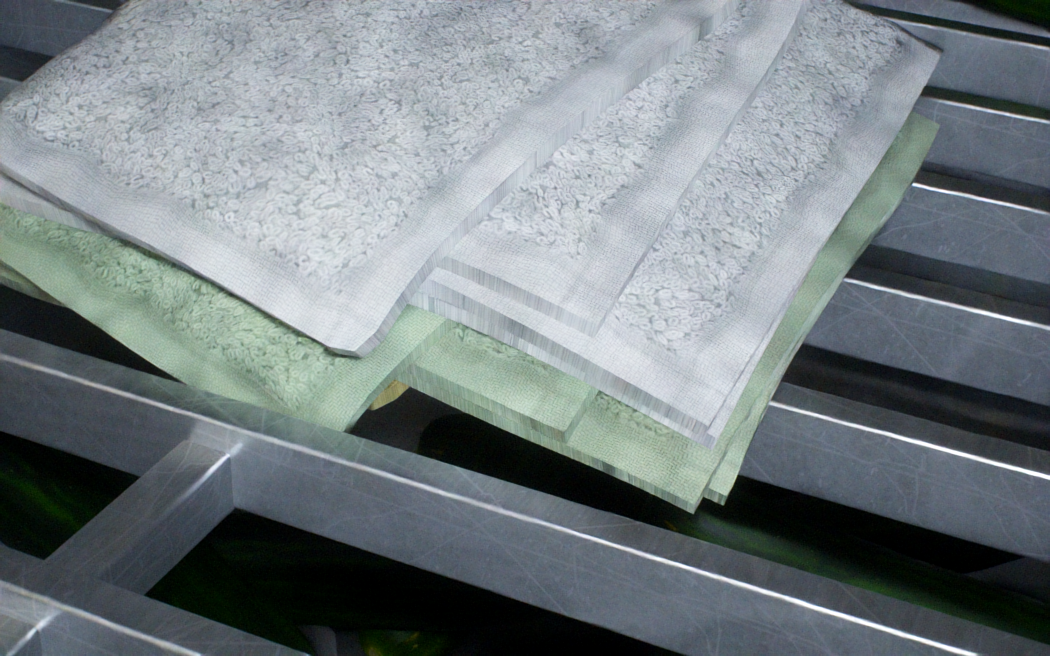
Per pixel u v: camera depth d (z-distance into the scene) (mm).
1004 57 465
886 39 359
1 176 326
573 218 295
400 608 516
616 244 293
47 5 467
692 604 265
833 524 583
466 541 279
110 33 337
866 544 523
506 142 300
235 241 292
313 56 323
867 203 338
